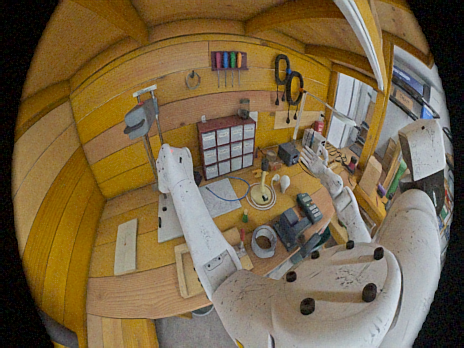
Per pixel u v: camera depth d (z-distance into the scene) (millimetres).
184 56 539
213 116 789
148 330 262
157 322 799
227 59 615
